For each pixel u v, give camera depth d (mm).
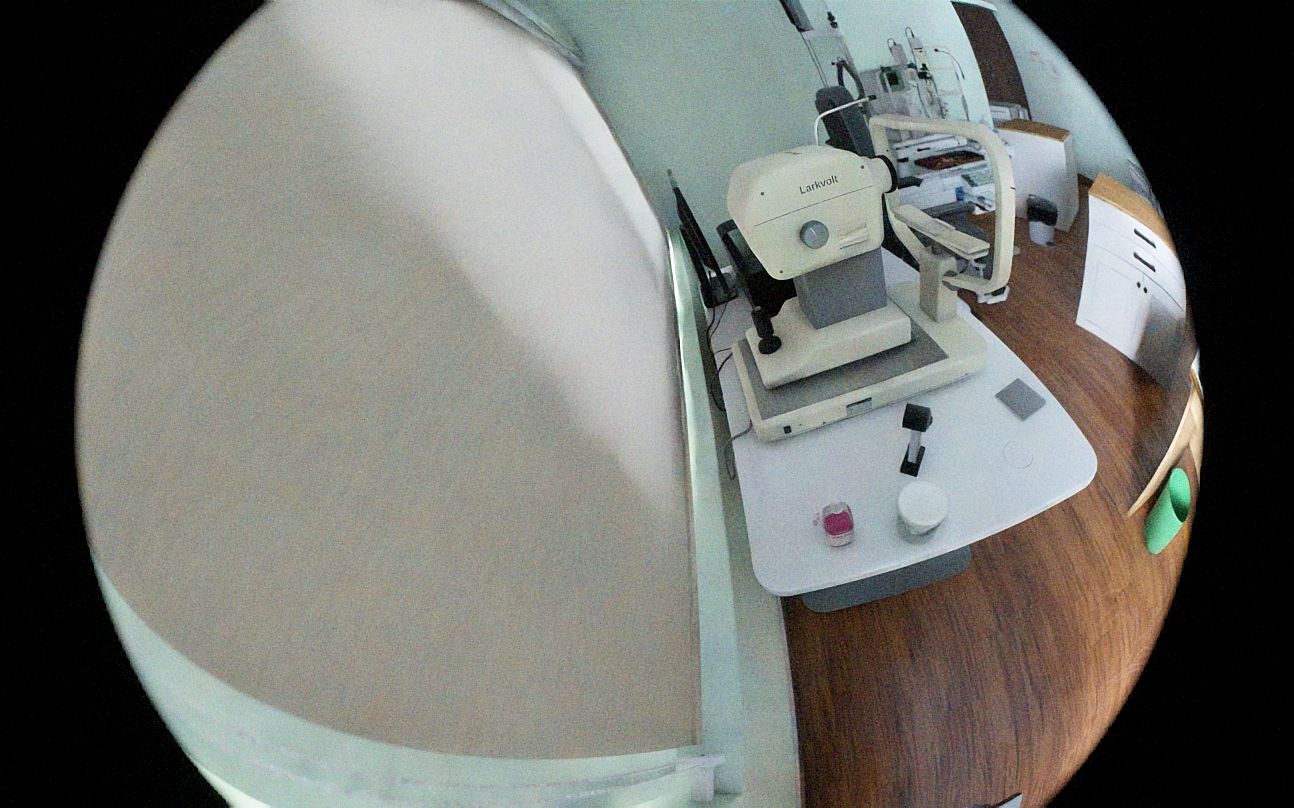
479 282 338
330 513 154
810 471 594
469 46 438
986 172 1342
